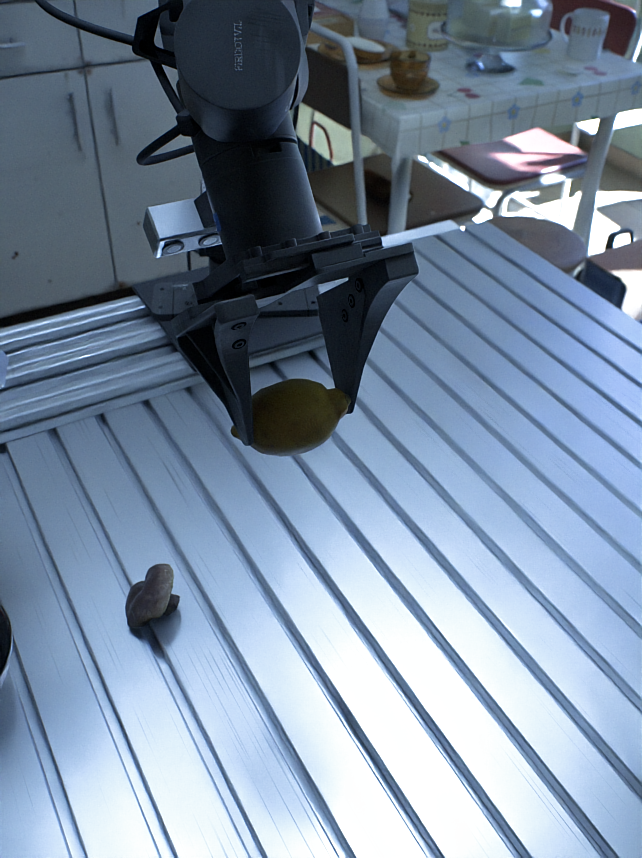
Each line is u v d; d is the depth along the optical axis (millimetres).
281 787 581
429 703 634
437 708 631
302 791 580
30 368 890
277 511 794
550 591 720
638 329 1042
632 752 609
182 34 364
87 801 569
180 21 363
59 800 580
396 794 590
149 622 686
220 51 366
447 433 877
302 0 442
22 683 649
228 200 439
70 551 737
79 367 921
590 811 575
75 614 688
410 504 795
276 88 369
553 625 693
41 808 564
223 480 812
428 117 1632
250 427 484
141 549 742
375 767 606
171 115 2096
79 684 637
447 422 891
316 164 2582
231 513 779
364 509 788
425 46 1921
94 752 596
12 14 1786
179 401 903
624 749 611
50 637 668
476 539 764
